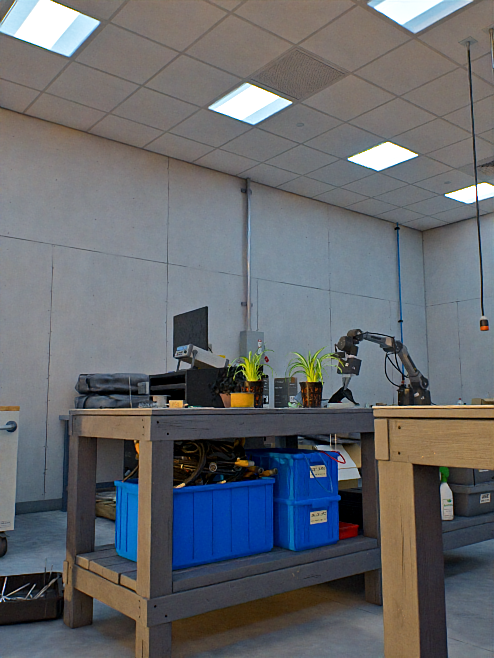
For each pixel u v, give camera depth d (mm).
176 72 4932
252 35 4449
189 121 5772
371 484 2827
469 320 8642
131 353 6046
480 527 3288
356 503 3027
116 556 2470
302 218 7766
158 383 4759
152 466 2096
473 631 2423
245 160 6684
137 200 6274
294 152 6482
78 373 5680
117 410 2306
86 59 4742
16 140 5545
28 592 2927
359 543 2697
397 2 4112
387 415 1261
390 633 1220
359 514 3012
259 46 4585
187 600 2121
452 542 3116
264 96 5325
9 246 5405
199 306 6621
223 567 2286
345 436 4915
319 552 2541
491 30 4371
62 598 2588
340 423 2697
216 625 2506
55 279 5637
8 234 5410
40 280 5548
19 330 5382
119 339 5981
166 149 6391
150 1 4073
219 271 6843
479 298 8549
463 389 8630
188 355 4224
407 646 1185
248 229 7089
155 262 6331
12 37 4454
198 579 2164
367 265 8477
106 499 5178
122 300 6046
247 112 5614
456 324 8797
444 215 8630
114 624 2525
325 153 6507
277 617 2598
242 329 6962
